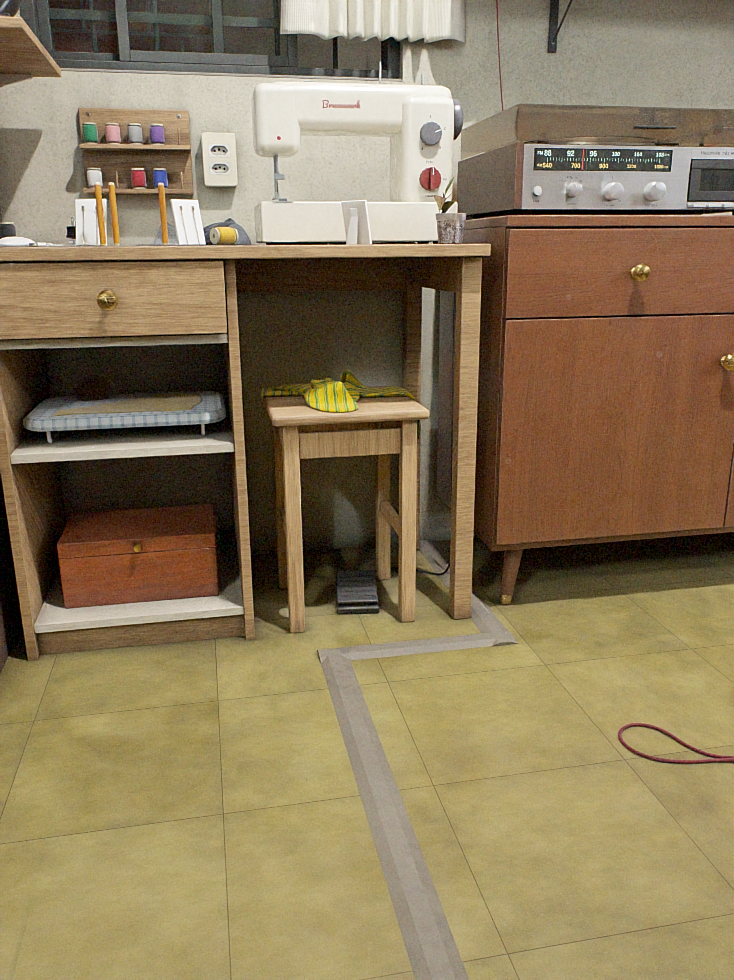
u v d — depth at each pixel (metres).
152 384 1.884
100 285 1.363
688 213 1.788
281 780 1.191
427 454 2.086
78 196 1.759
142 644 1.600
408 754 1.250
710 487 1.729
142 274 1.371
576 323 1.565
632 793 1.157
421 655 1.554
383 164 1.863
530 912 0.951
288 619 1.709
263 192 1.830
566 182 1.528
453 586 1.684
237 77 1.754
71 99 1.704
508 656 1.547
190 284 1.391
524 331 1.549
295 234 1.528
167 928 0.933
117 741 1.289
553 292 1.539
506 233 1.504
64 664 1.530
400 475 1.609
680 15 1.899
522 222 1.496
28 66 1.522
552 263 1.522
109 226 1.788
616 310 1.574
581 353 1.585
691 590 1.837
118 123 1.722
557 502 1.667
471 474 1.613
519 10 1.827
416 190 1.568
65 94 1.700
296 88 1.491
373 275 1.889
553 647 1.581
